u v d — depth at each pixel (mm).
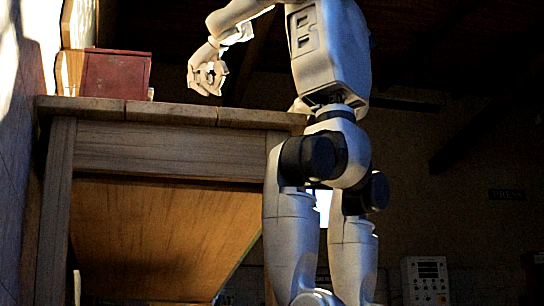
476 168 6738
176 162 1400
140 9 5381
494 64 6152
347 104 1439
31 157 1376
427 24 5592
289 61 6465
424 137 6747
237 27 1459
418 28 5677
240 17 1421
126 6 5043
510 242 6452
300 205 1168
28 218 1374
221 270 2130
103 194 1458
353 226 1346
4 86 1019
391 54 6248
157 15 5496
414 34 5669
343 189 1355
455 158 6189
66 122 1375
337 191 1397
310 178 1203
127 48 5834
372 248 1344
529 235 6546
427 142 6729
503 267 6306
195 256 1962
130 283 2303
